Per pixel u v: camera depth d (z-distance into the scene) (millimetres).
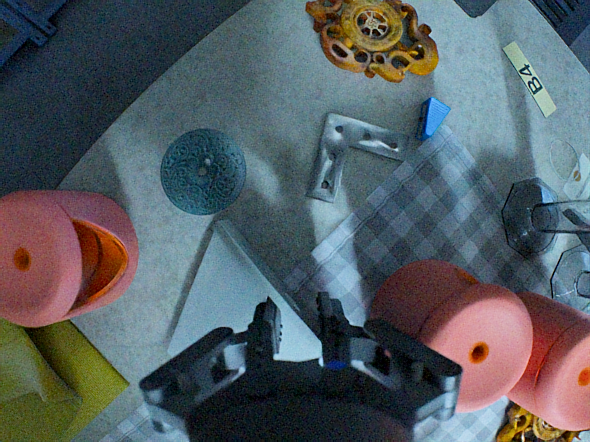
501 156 247
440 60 244
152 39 1104
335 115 234
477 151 246
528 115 250
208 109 232
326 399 82
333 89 238
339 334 147
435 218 242
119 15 1093
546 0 714
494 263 245
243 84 234
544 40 252
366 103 240
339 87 239
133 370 227
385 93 241
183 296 231
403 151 237
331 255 236
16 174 1064
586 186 253
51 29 1046
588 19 723
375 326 162
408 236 241
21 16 974
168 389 122
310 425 71
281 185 236
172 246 230
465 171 244
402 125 242
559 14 716
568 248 252
